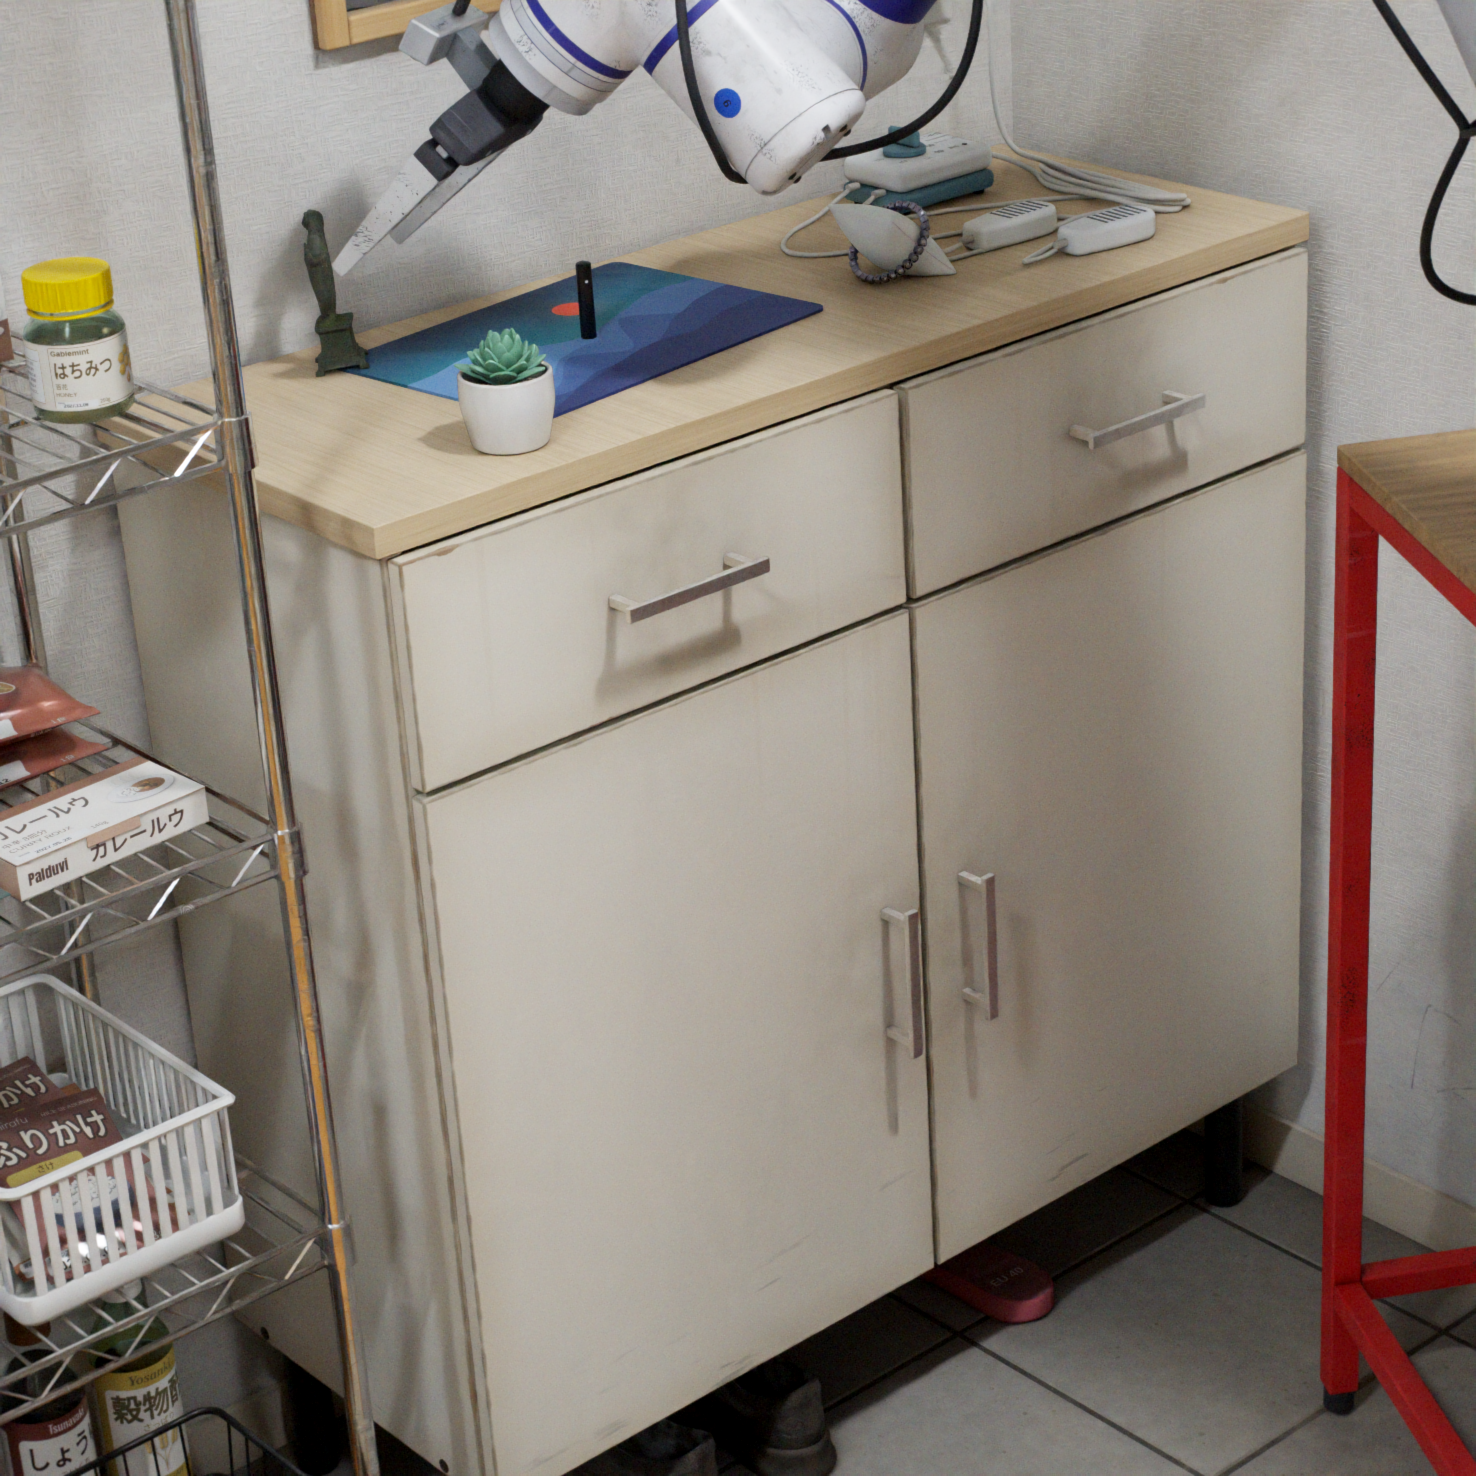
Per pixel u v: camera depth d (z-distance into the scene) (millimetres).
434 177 2340
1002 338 2533
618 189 2725
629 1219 2526
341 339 2484
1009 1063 2773
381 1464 2834
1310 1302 2971
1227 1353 2909
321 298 2468
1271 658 2850
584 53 2301
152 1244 2296
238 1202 2338
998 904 2705
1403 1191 3039
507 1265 2454
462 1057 2366
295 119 2502
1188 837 2845
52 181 2382
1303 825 3001
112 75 2390
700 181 2780
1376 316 2747
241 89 2463
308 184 2526
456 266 2639
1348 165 2719
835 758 2530
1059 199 2800
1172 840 2832
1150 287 2627
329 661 2309
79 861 2172
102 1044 2444
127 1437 2588
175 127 2436
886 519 2494
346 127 2534
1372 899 2963
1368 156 2700
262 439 2364
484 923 2343
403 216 2366
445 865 2304
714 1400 2824
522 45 2309
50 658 2495
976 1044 2737
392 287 2604
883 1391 2887
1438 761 2850
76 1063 2490
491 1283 2449
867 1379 2905
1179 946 2880
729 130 2281
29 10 2332
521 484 2264
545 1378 2515
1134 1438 2810
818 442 2424
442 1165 2415
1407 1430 2796
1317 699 2937
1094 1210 3126
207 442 2144
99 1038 2443
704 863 2470
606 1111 2476
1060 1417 2839
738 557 2385
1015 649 2630
